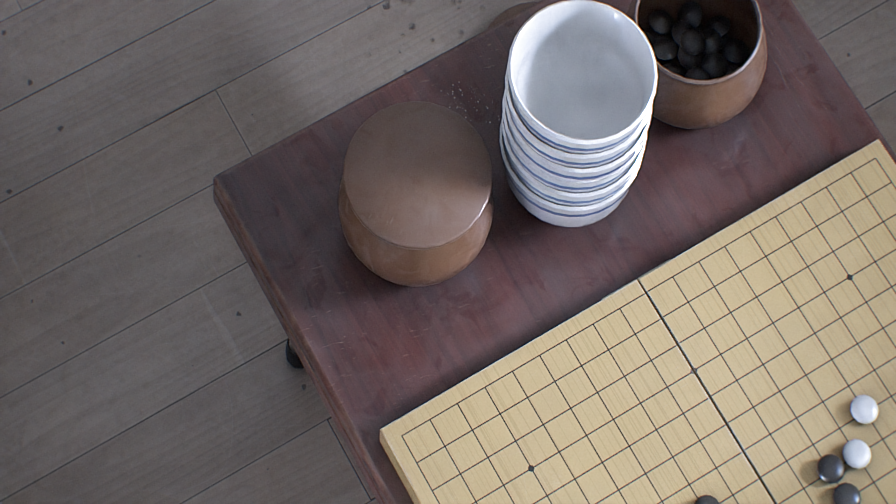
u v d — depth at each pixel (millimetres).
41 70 2281
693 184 1977
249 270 2204
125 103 2271
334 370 1892
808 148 1996
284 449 2132
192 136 2260
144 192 2232
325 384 1888
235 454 2128
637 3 1957
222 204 1961
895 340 1907
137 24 2308
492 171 1973
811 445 1865
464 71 2011
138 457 2123
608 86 1901
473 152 1883
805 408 1878
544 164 1858
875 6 2356
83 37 2299
